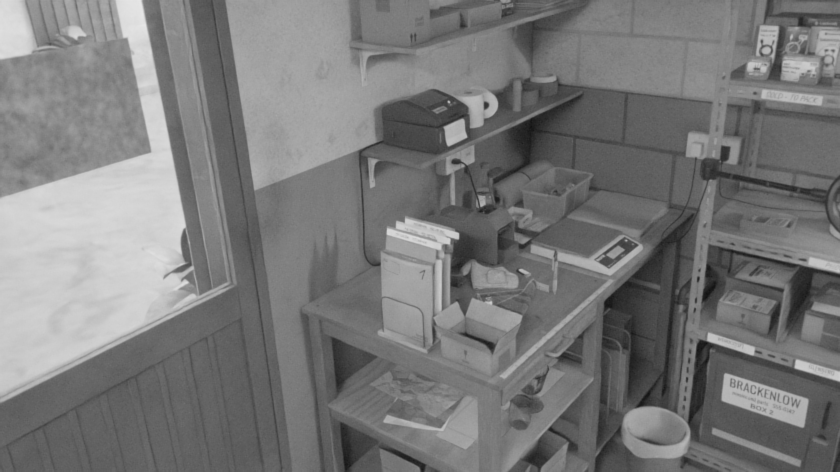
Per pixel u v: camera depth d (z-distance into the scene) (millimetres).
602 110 2896
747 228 2336
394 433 2225
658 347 3010
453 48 2578
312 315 2229
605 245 2454
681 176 2798
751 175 2631
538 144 3120
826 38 2120
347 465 2628
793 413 2432
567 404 2321
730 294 2535
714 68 2596
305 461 2443
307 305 2259
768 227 2299
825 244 2240
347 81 2206
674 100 2716
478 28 2298
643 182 2898
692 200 2805
